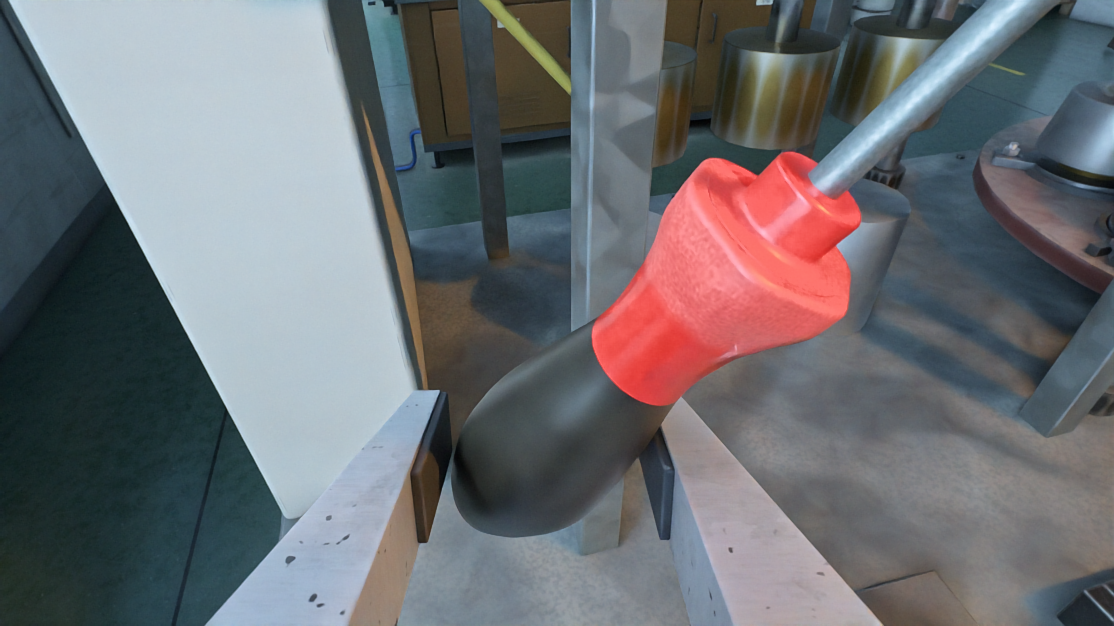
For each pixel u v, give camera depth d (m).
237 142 0.312
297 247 0.356
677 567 0.107
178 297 0.357
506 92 2.796
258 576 0.083
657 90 0.251
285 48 0.292
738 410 0.592
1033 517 0.490
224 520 1.414
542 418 0.107
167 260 0.341
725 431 0.571
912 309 0.712
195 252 0.343
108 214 2.687
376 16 5.939
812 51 0.467
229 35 0.283
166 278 0.348
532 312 0.728
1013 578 0.450
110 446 1.605
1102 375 0.504
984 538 0.476
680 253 0.079
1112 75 3.843
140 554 1.350
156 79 0.286
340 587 0.080
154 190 0.317
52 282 2.228
